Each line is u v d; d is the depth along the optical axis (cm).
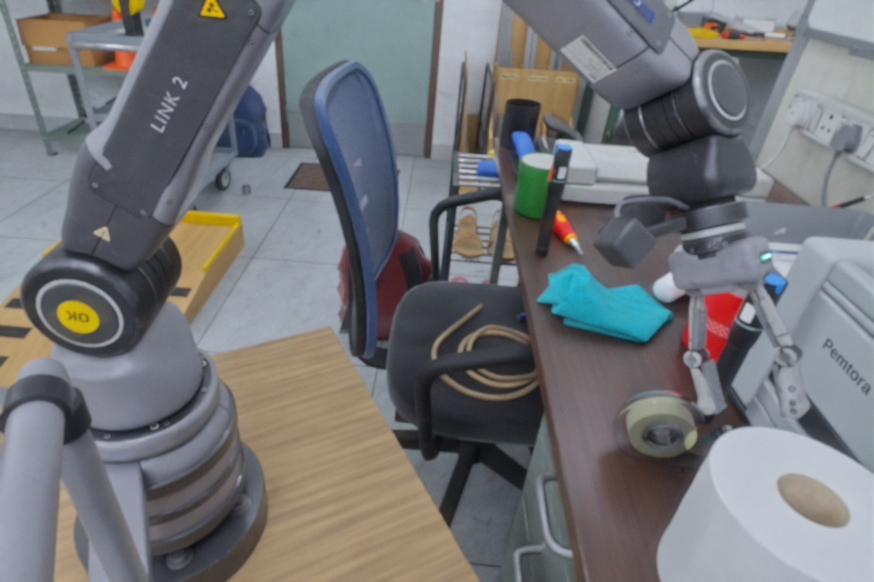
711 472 34.9
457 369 78.7
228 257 212.3
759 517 32.2
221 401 54.2
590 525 43.7
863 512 32.8
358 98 104.9
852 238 87.2
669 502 45.9
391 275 165.0
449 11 286.1
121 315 40.7
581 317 65.1
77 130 311.3
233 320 185.4
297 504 65.6
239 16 30.8
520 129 119.6
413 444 131.8
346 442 74.0
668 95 34.5
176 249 47.3
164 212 37.3
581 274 68.2
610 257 33.3
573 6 30.9
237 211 257.6
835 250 44.8
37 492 15.8
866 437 39.1
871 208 90.2
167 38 31.5
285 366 86.4
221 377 83.6
